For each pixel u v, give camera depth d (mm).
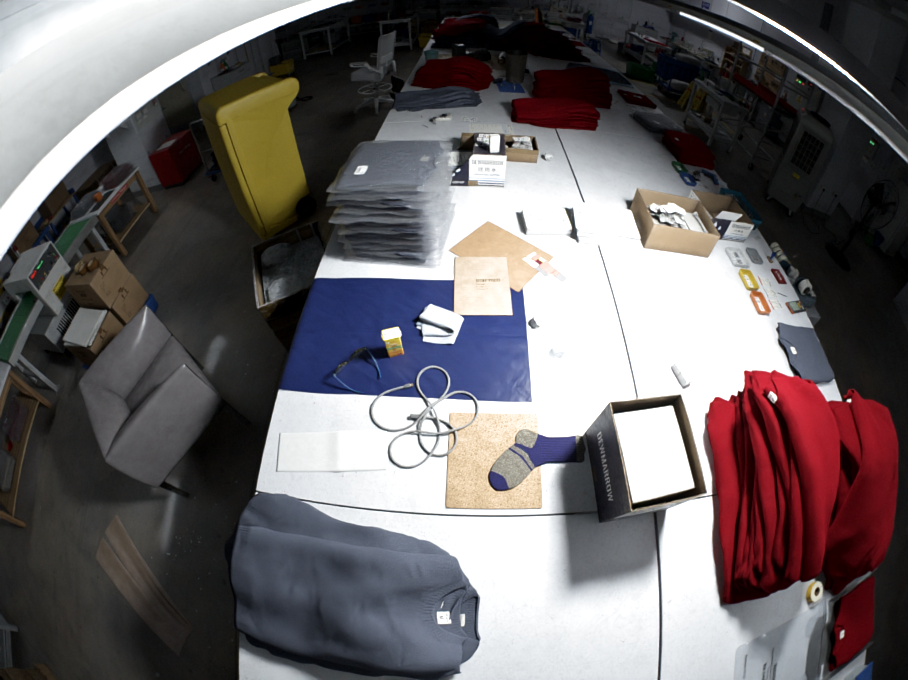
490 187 1802
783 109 3336
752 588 662
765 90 3732
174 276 2734
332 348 1246
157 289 2649
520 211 1686
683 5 1691
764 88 3739
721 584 757
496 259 1485
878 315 2564
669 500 911
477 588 821
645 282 1439
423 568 731
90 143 101
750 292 1431
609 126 2374
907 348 2266
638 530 894
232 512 1664
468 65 2514
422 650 624
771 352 1236
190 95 4292
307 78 6065
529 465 1013
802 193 3091
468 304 1353
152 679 870
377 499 961
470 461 1028
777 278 1481
